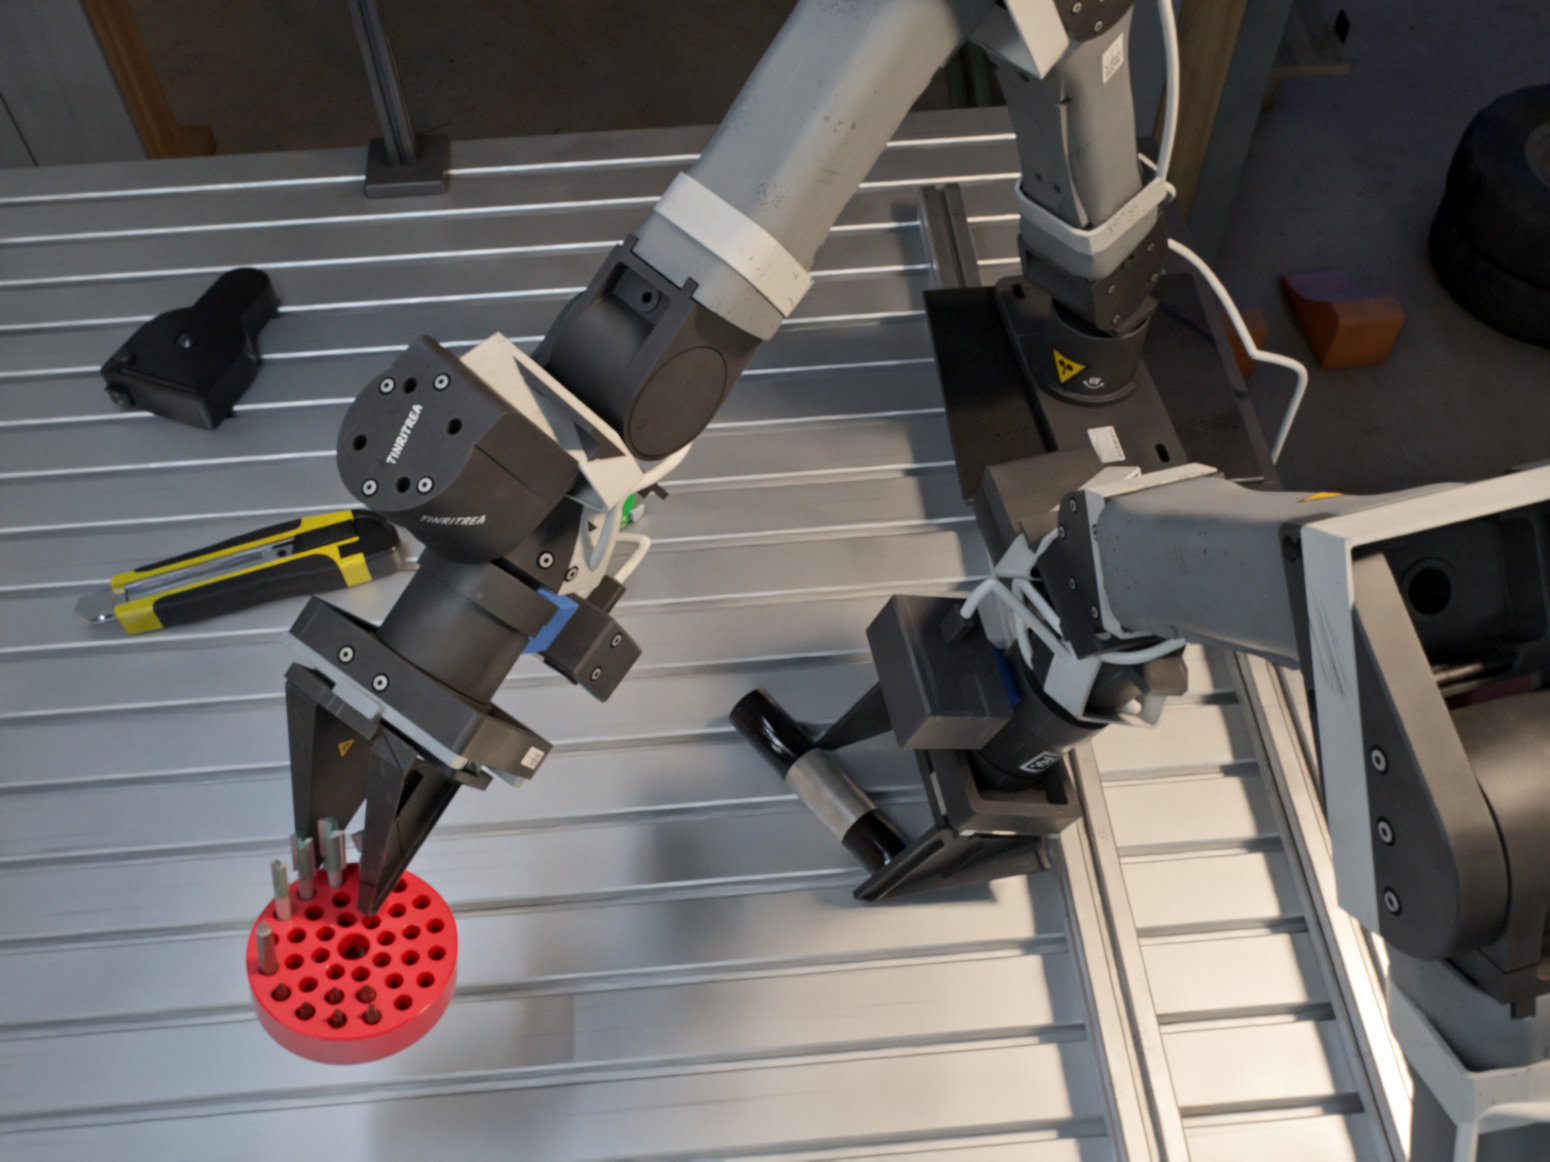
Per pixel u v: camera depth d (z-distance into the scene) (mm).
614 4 2817
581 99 2650
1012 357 979
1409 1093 709
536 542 609
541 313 1061
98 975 778
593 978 779
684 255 593
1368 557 397
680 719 864
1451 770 380
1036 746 723
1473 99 2614
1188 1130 725
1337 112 2598
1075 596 662
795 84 580
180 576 910
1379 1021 724
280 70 2712
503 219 1120
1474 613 435
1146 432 926
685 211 596
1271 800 822
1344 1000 749
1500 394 2207
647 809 832
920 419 1008
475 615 605
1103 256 804
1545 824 377
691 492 979
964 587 927
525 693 876
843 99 573
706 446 986
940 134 1172
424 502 536
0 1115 738
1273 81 2560
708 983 771
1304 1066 742
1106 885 767
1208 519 516
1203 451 929
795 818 826
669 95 2653
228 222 1123
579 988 783
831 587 918
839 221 1114
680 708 868
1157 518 555
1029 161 767
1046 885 801
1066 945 793
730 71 2691
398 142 1125
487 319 1058
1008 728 723
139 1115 748
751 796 834
